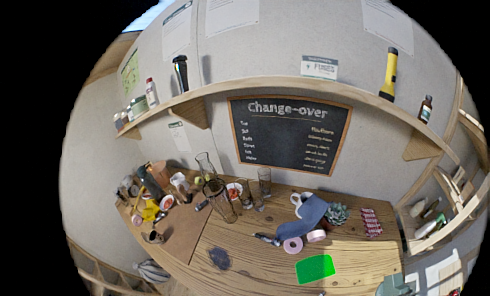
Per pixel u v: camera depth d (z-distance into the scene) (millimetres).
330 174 520
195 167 717
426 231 274
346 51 172
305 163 511
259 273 351
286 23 141
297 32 163
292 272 353
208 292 280
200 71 284
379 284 258
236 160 597
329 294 282
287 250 389
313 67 166
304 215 444
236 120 429
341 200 563
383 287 231
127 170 616
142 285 510
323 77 176
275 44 207
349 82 247
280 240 439
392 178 436
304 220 483
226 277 331
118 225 482
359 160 437
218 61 259
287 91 325
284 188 620
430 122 172
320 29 137
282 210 532
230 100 369
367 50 139
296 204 512
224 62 263
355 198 568
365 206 530
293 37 180
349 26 94
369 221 447
